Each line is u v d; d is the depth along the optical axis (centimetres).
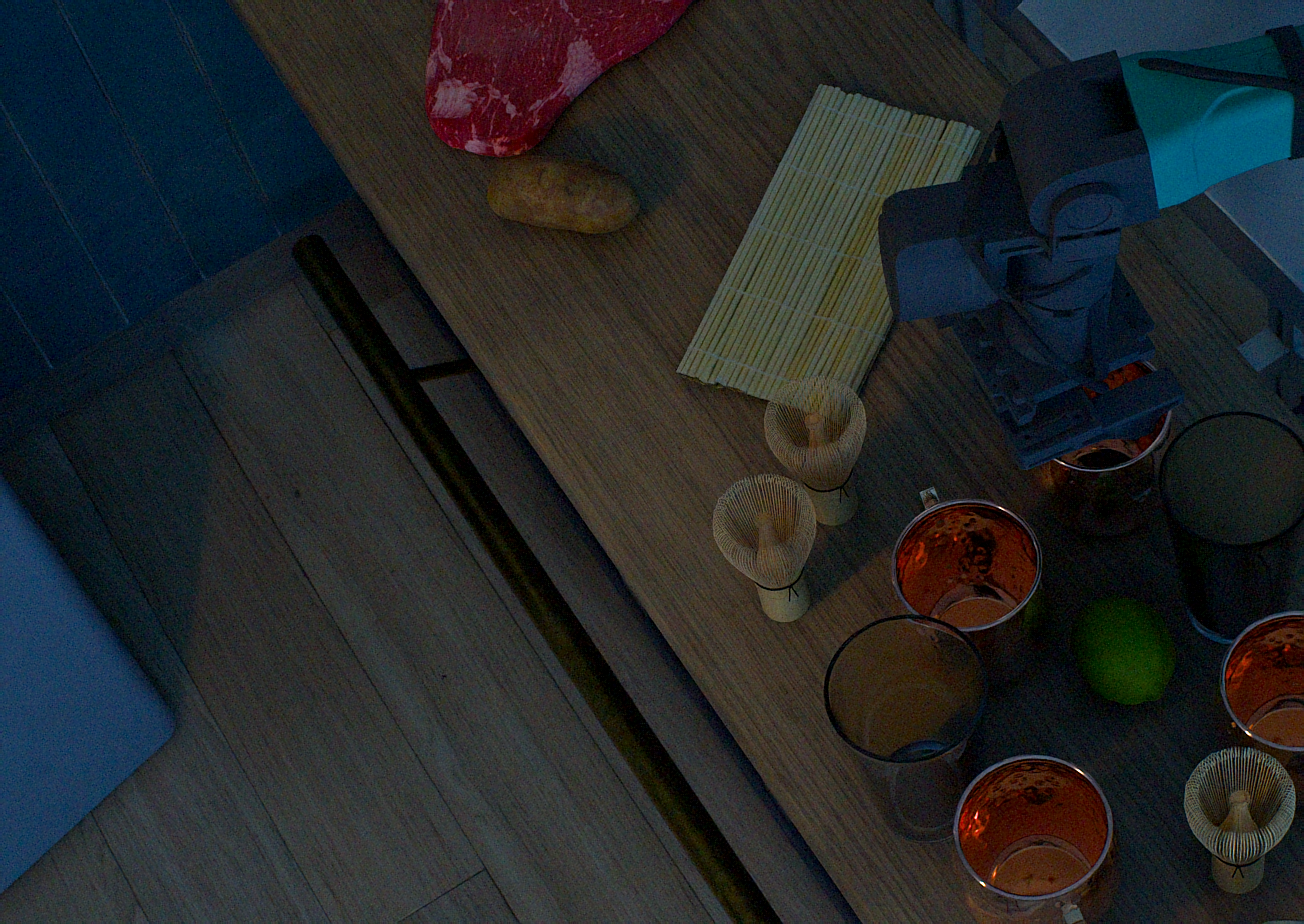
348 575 304.6
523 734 291.4
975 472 177.0
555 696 293.0
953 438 178.5
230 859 289.8
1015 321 149.1
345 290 297.8
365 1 205.2
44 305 302.9
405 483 309.3
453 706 294.4
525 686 294.2
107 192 295.4
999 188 144.7
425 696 295.6
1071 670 169.0
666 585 176.6
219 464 314.6
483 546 281.0
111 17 277.8
